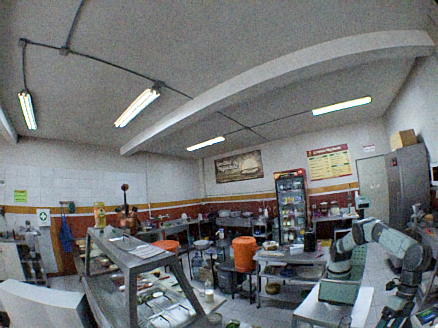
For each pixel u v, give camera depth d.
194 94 2.008
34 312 0.375
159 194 4.520
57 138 2.426
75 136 2.575
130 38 0.973
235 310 1.697
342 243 0.600
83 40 0.798
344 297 0.522
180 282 0.719
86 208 2.848
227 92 1.754
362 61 0.949
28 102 1.082
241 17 0.915
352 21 0.693
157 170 4.603
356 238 0.442
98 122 2.282
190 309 0.829
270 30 1.032
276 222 3.934
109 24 0.763
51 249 1.955
